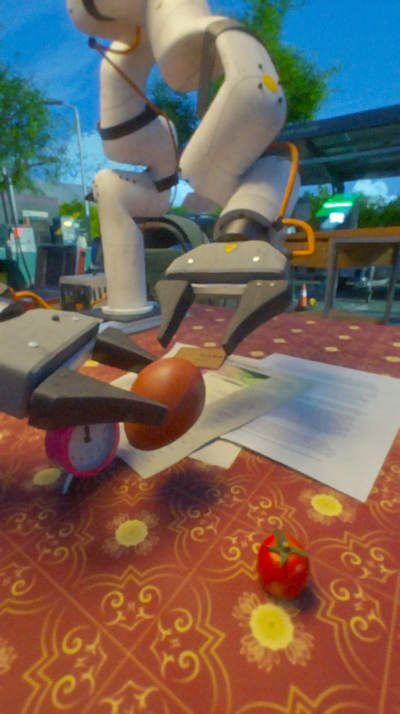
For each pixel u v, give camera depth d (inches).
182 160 16.25
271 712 5.64
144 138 26.04
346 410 15.77
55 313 10.90
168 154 27.56
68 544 8.83
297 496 10.46
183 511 9.90
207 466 11.90
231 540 8.92
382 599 7.42
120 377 19.98
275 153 288.03
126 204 28.64
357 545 8.75
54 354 8.47
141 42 21.27
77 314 11.56
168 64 16.29
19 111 497.00
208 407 16.02
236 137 13.81
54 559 8.41
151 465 11.92
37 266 107.85
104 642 6.65
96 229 564.05
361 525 9.37
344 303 213.72
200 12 15.57
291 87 648.15
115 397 8.24
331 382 18.92
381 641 6.64
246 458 12.34
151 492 10.67
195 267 13.17
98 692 5.91
